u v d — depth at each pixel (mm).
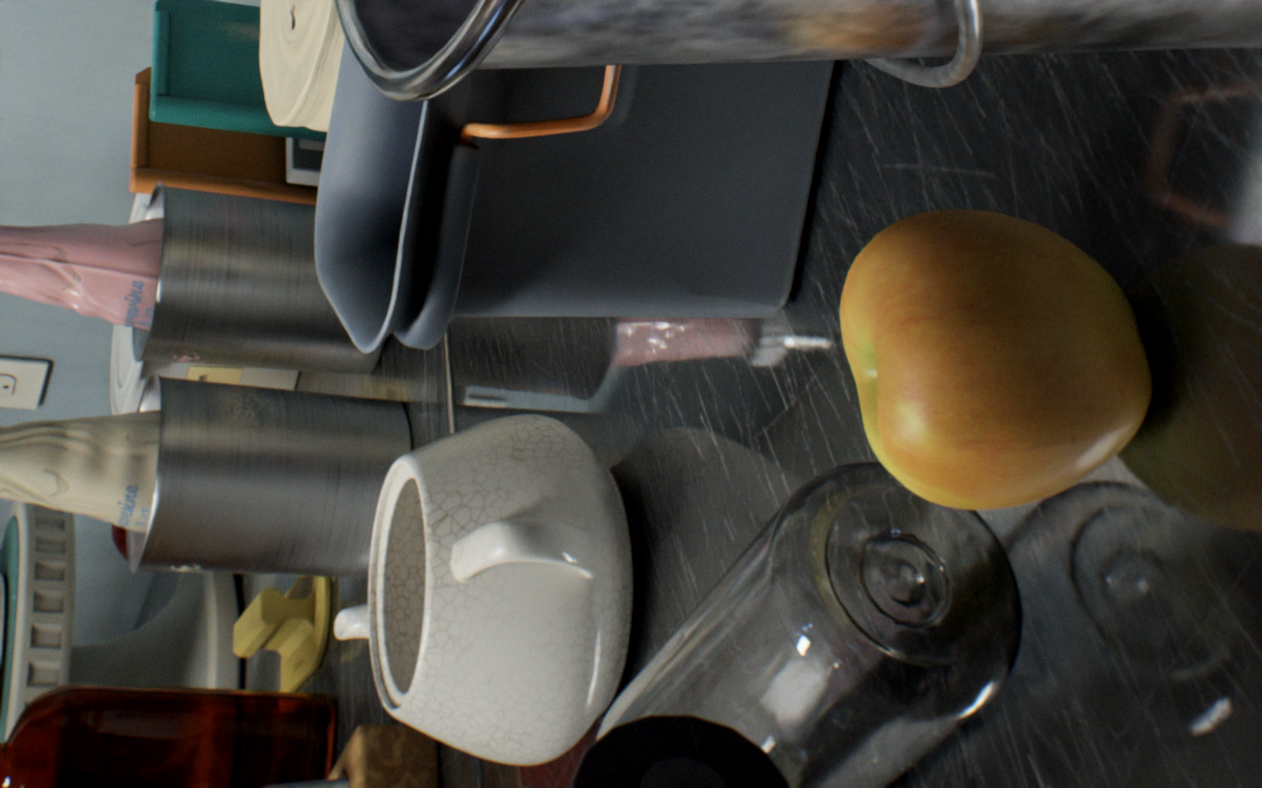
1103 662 504
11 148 1528
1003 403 470
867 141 662
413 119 745
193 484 1091
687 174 676
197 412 1110
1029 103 571
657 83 667
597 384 871
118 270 1197
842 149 679
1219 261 482
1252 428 462
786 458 687
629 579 789
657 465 795
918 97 634
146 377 1416
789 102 682
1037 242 492
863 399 514
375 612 849
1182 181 500
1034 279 484
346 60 750
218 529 1098
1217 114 490
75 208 1587
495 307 663
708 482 746
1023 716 533
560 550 738
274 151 1373
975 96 600
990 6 376
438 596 766
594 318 885
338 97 751
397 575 860
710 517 740
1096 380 479
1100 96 538
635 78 664
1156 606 487
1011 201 573
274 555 1115
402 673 837
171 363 1417
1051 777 518
